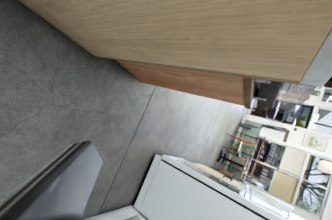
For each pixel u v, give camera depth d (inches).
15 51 23.73
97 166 3.77
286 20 9.28
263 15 9.57
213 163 177.36
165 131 67.79
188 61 18.74
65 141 33.82
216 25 11.82
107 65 36.70
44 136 30.24
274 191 225.60
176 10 12.06
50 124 30.49
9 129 25.76
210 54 15.59
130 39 19.57
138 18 14.93
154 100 55.17
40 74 26.99
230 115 177.43
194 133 98.16
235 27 11.27
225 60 15.50
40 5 21.05
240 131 268.72
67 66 29.99
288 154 230.81
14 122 26.02
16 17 22.81
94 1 15.28
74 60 30.68
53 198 2.48
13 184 28.39
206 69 18.77
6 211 2.04
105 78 37.24
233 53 14.02
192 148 103.31
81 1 16.19
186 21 12.71
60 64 28.97
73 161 3.08
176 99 67.56
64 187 2.73
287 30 9.85
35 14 24.34
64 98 31.19
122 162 50.83
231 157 263.16
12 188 28.44
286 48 11.16
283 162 230.75
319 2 7.76
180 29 13.93
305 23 8.99
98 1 15.02
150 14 13.70
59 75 29.34
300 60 11.65
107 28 19.35
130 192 59.48
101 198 47.75
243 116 273.81
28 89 26.26
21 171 28.82
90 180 3.41
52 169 2.83
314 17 8.50
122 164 51.12
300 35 9.80
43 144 30.50
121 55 26.19
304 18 8.76
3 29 22.13
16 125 26.34
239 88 24.97
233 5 9.77
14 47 23.52
